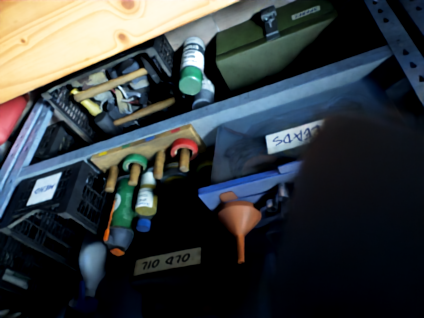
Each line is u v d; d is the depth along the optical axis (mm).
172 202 918
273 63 910
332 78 663
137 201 835
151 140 779
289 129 646
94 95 1094
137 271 825
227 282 809
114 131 1178
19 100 1139
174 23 544
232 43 932
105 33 559
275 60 903
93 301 963
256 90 724
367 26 985
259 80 952
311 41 860
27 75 625
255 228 709
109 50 583
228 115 740
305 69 895
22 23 548
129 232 823
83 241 1016
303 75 690
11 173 947
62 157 890
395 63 635
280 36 856
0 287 922
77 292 1056
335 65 669
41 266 1048
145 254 850
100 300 1065
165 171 843
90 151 851
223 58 904
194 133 760
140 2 520
